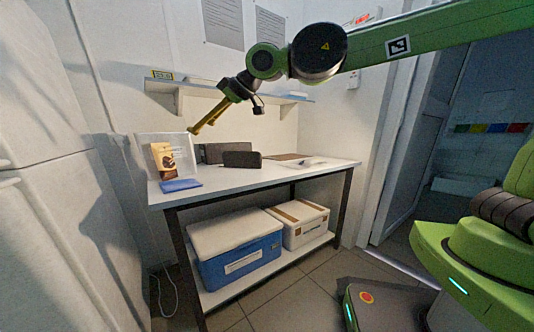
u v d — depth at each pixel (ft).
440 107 3.643
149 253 3.175
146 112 2.524
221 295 2.470
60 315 0.950
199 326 2.131
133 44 2.235
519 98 6.341
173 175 2.069
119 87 2.282
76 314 1.004
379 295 2.182
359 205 3.496
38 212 0.932
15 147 0.854
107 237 1.697
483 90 6.947
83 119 2.013
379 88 2.712
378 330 1.798
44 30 1.635
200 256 2.217
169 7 2.319
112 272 1.574
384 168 3.163
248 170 2.478
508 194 1.184
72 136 1.568
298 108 4.166
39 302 0.882
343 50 0.923
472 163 7.643
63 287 0.939
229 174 2.251
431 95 3.209
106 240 1.651
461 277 1.239
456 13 0.916
